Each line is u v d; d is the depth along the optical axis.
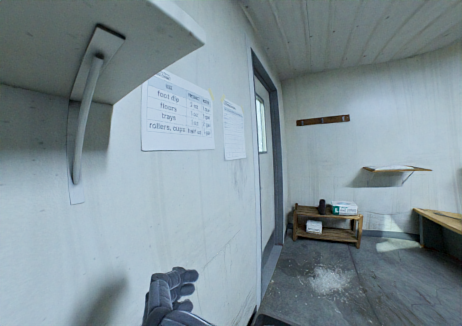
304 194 2.034
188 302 0.124
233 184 0.660
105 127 0.236
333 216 1.567
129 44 0.107
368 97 1.584
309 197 1.997
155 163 0.330
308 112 2.003
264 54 1.376
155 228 0.313
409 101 1.321
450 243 1.100
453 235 1.075
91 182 0.210
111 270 0.211
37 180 0.144
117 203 0.247
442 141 1.183
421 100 1.260
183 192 0.401
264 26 1.131
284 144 2.047
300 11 0.938
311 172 1.989
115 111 0.253
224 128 0.614
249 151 0.851
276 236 1.751
